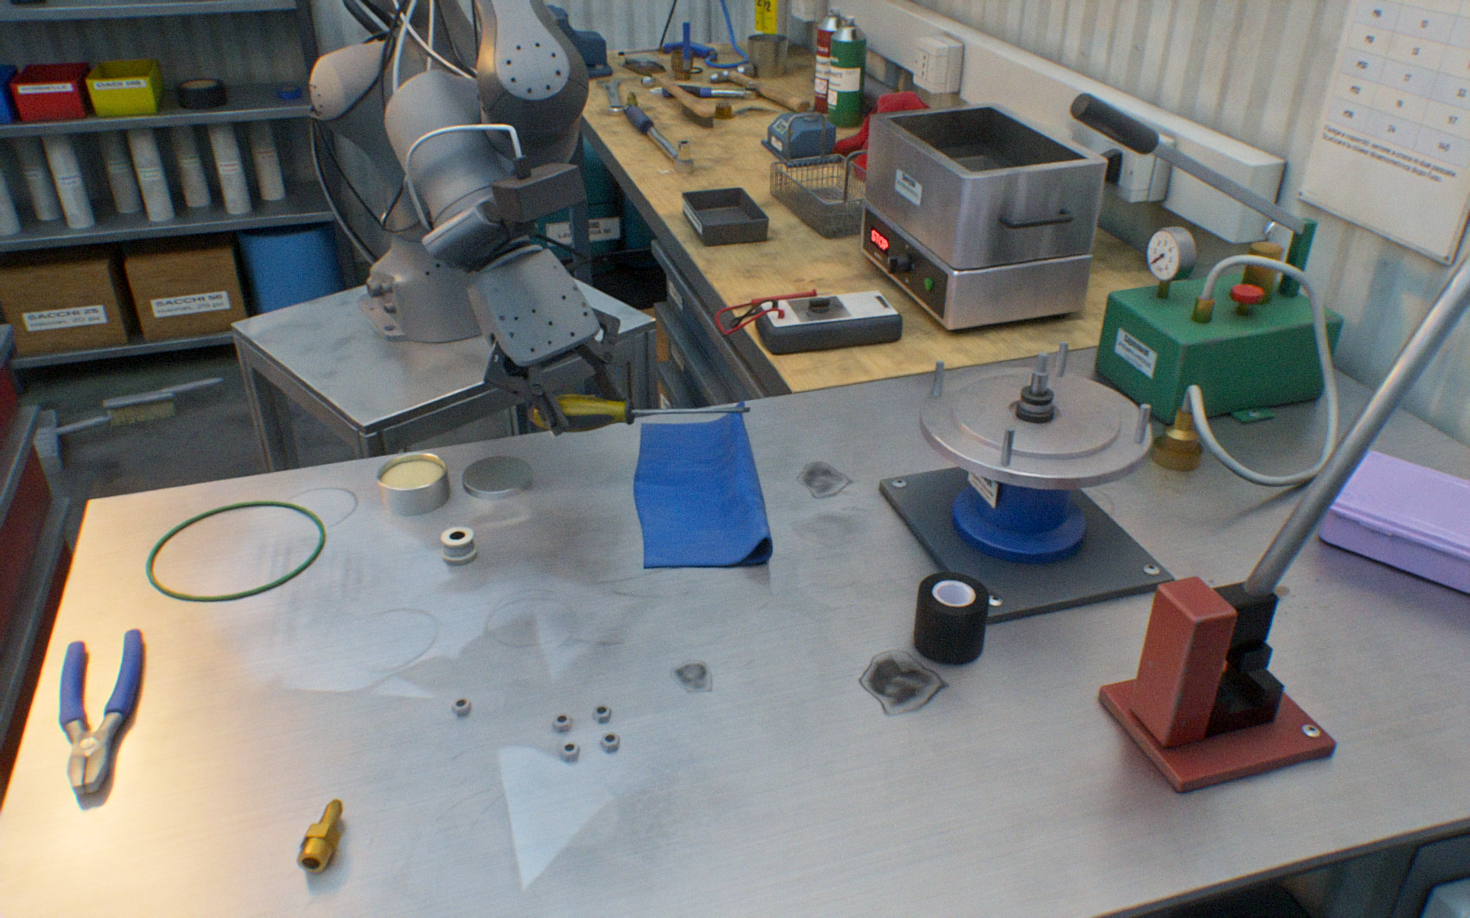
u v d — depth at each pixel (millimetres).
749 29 3221
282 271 3245
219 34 3176
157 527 1119
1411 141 1245
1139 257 1685
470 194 1115
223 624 996
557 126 1077
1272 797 832
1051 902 757
